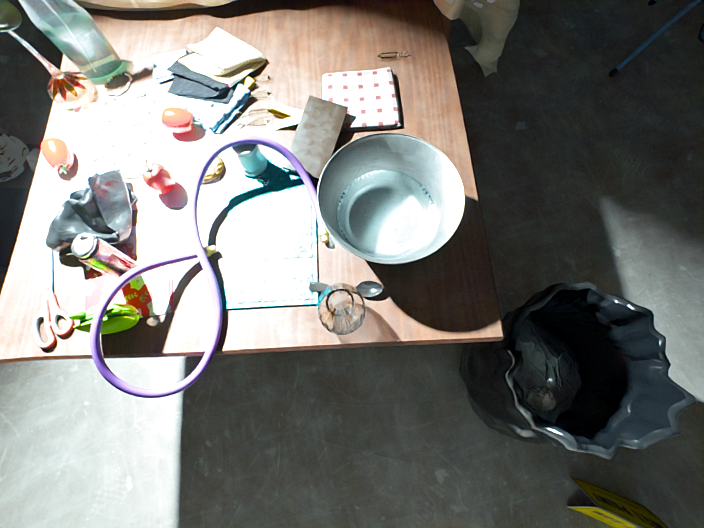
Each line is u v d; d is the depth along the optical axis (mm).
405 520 1217
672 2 1930
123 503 1238
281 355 1396
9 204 1595
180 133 810
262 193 756
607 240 1527
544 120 1723
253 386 1362
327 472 1269
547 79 1805
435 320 673
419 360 1384
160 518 1223
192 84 830
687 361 1368
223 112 801
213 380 1370
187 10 939
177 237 731
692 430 1296
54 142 747
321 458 1283
